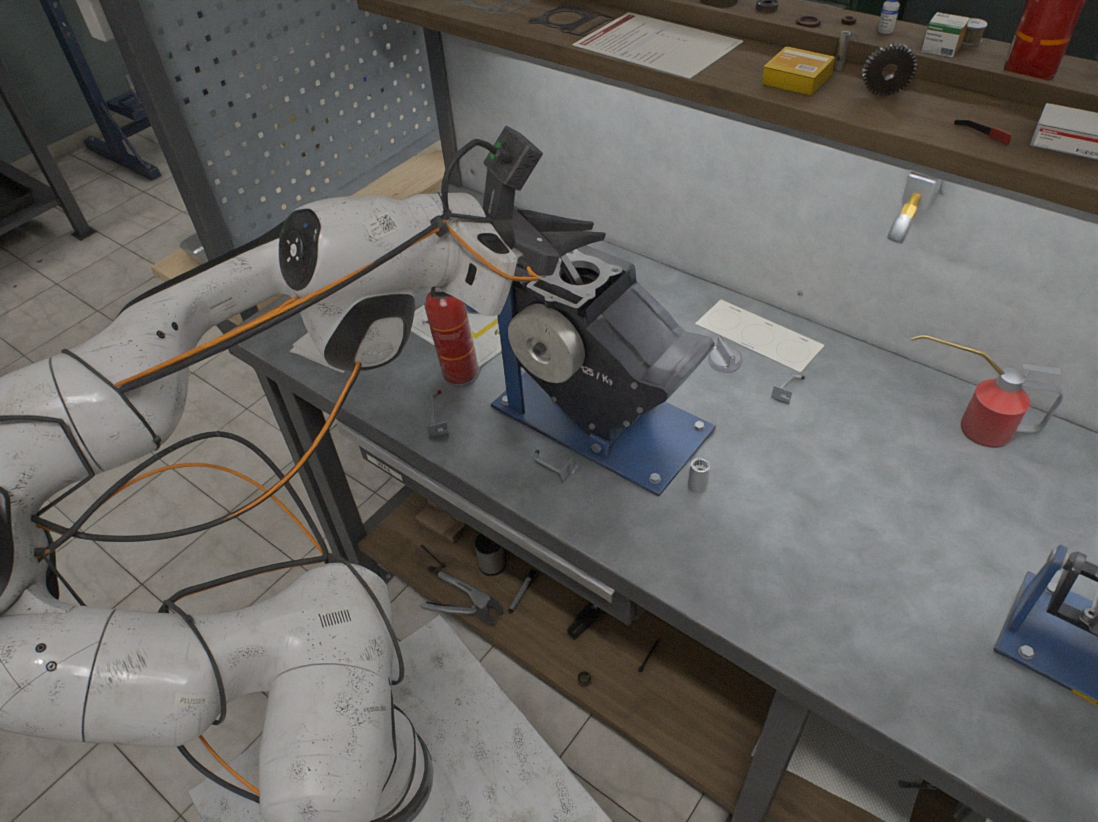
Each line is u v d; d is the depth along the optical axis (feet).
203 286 2.563
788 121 3.607
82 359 2.273
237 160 4.906
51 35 12.134
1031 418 4.251
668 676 5.750
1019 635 3.410
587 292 3.717
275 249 2.648
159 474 8.275
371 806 2.232
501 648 6.034
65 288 10.541
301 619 2.430
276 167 5.149
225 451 8.433
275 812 2.160
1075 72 3.639
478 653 6.736
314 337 2.560
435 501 4.799
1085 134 3.107
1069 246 3.691
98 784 6.168
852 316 4.655
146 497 8.071
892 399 4.398
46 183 12.427
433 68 5.493
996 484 3.977
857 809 5.083
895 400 4.392
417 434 4.418
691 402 4.466
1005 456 4.091
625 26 4.237
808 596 3.621
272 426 8.639
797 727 3.936
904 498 3.952
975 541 3.764
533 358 3.886
